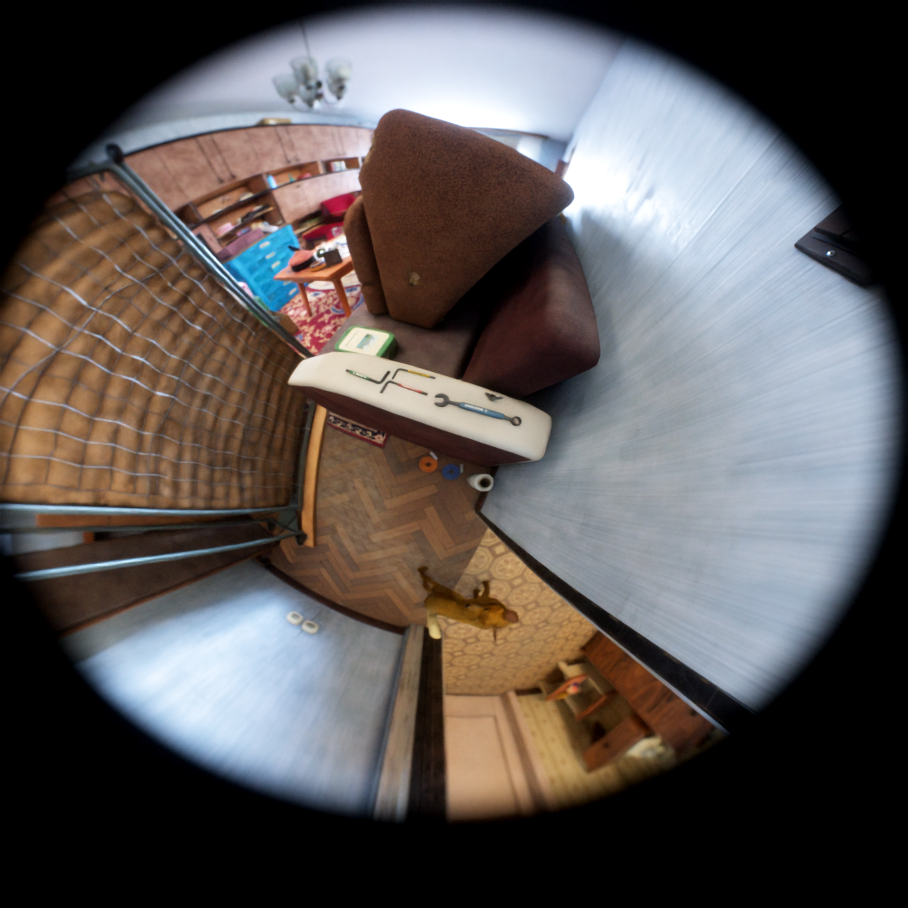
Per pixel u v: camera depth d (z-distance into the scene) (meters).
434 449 0.849
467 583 0.733
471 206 0.223
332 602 0.628
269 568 0.632
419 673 0.229
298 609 0.446
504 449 0.391
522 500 0.488
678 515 0.084
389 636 0.493
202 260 0.177
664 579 0.053
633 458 0.192
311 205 1.146
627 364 0.257
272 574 0.605
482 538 0.827
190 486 0.272
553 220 0.527
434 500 0.892
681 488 0.096
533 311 0.300
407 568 0.764
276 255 0.912
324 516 0.841
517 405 0.399
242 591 0.335
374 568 0.755
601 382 0.336
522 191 0.155
